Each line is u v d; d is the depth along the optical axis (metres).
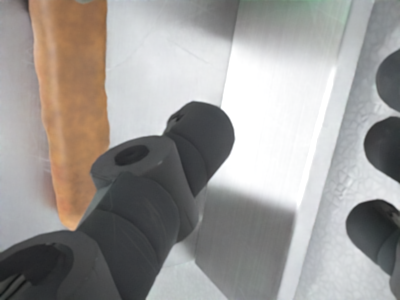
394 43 0.308
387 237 0.137
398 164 0.132
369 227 0.141
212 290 0.495
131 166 0.105
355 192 0.342
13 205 0.344
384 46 0.314
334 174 0.356
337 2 0.299
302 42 0.324
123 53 0.342
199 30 0.365
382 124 0.139
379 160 0.137
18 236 0.356
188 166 0.112
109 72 0.342
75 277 0.074
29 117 0.326
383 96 0.122
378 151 0.137
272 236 0.365
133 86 0.356
